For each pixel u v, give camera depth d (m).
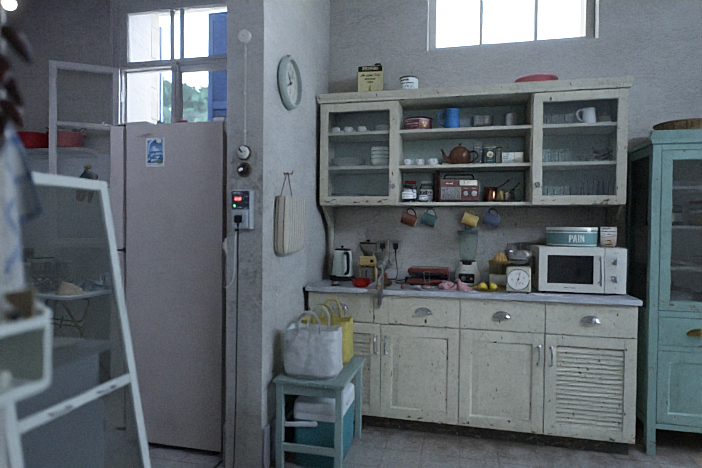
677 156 2.491
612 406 2.490
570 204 2.720
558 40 3.110
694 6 2.835
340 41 3.358
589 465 2.423
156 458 2.451
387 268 2.831
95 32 3.840
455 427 2.752
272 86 2.385
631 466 2.418
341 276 3.133
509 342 2.607
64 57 3.918
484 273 3.131
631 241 2.877
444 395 2.701
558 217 3.034
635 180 2.800
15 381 0.947
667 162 2.503
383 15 3.282
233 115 2.320
